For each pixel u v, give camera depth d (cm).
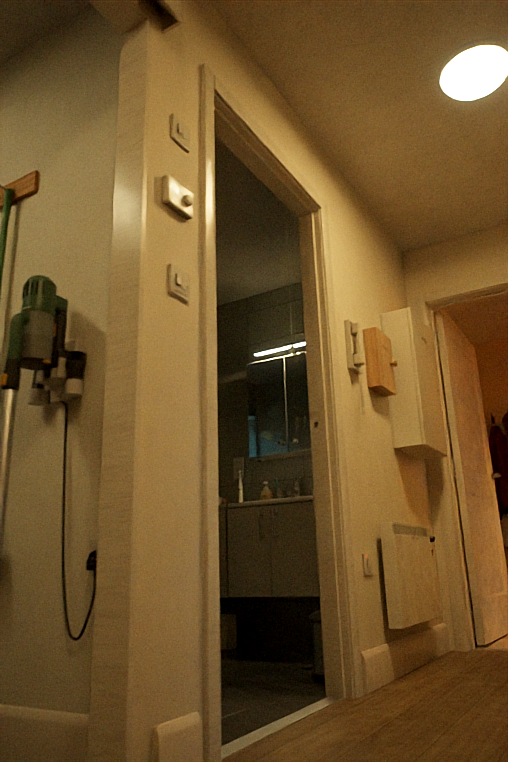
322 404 248.7
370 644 237.2
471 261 370.6
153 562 138.4
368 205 342.9
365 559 246.1
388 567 255.4
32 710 149.2
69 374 166.1
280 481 401.7
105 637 130.5
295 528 340.8
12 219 208.6
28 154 213.4
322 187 285.1
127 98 173.5
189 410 161.1
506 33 233.4
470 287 365.3
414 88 259.2
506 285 357.2
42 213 200.2
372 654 233.2
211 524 157.7
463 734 166.1
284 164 245.3
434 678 247.6
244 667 292.1
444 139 291.2
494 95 264.5
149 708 129.0
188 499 153.8
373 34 232.0
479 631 333.0
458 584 328.7
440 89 260.2
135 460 139.0
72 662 147.4
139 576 133.6
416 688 229.2
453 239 380.2
